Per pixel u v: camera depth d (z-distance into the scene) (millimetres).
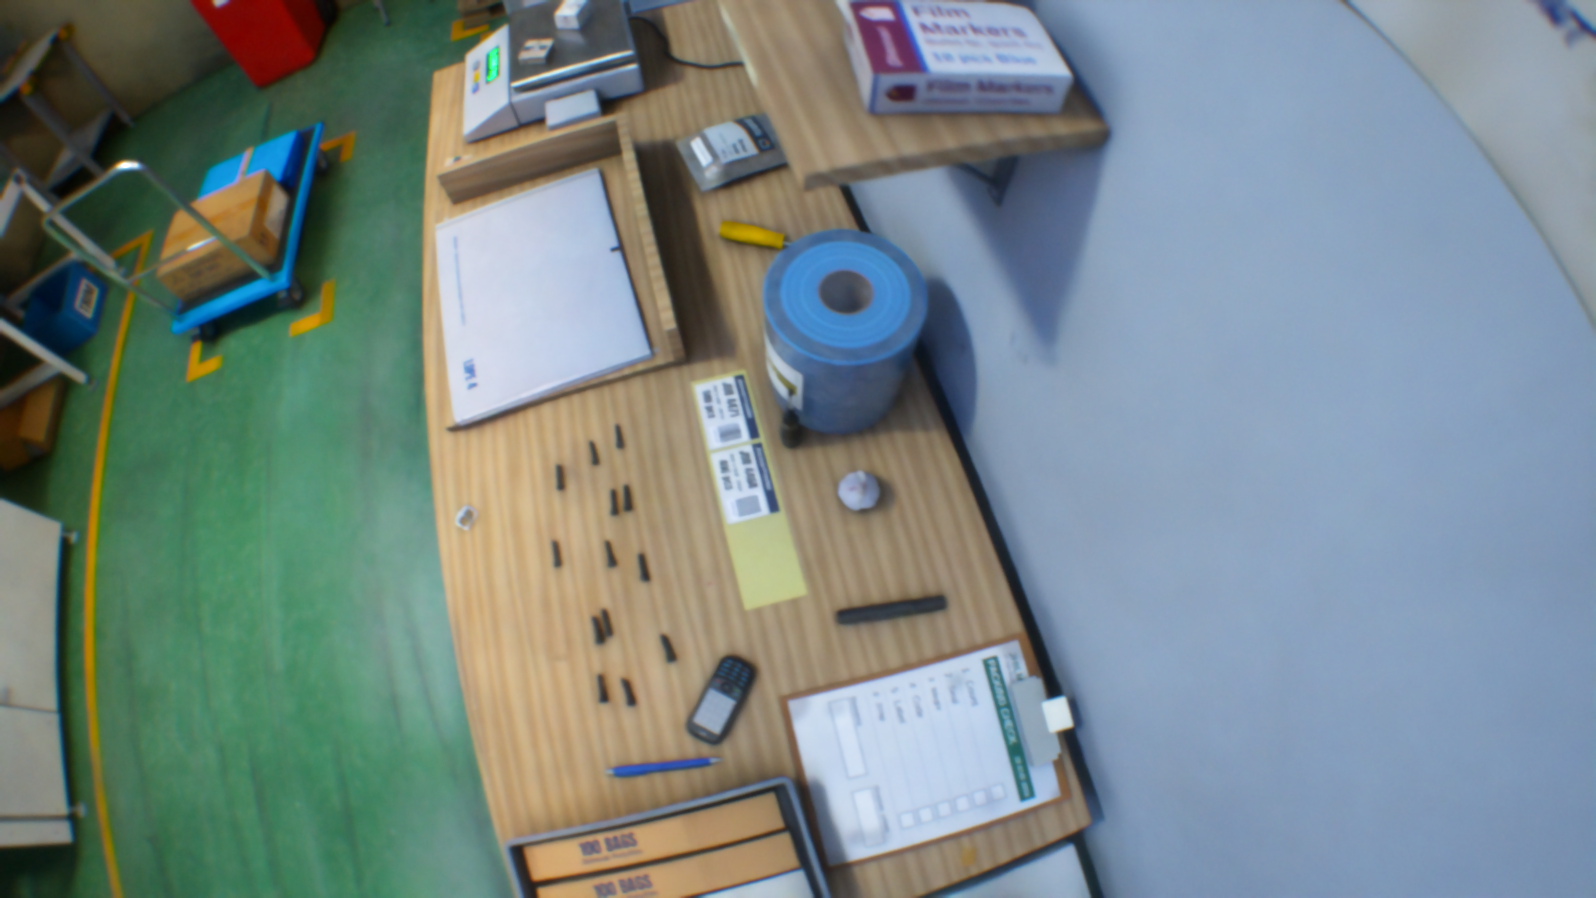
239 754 1440
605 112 1130
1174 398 457
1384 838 291
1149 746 600
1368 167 239
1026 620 870
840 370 724
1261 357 357
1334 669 337
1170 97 358
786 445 876
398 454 1816
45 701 1285
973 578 824
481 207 1014
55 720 1302
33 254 2170
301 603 1630
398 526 1733
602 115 1126
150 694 1470
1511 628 205
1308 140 269
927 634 797
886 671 776
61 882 1140
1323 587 341
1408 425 258
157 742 1414
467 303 940
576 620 793
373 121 2394
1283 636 384
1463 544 233
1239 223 341
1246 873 447
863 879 683
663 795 717
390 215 2174
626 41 1064
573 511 846
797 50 446
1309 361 318
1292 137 279
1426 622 261
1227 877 477
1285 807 394
